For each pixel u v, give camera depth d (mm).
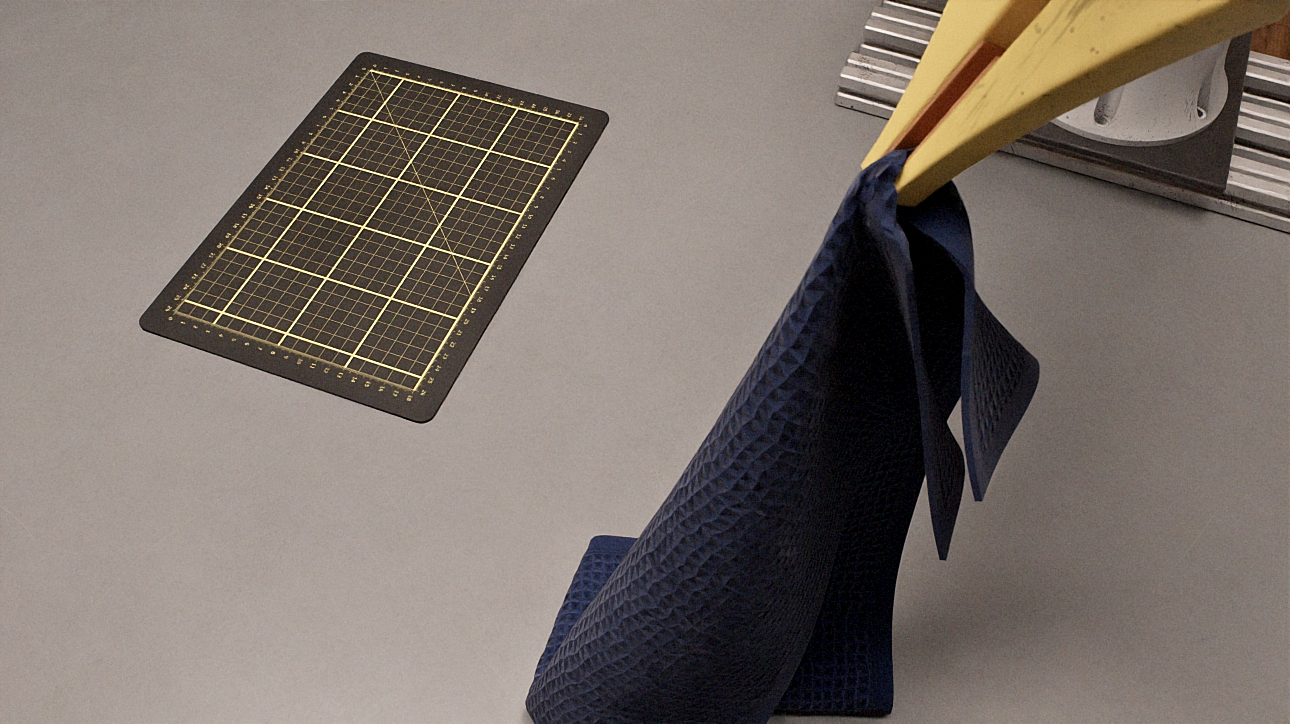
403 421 661
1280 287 716
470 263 732
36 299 721
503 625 584
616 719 495
